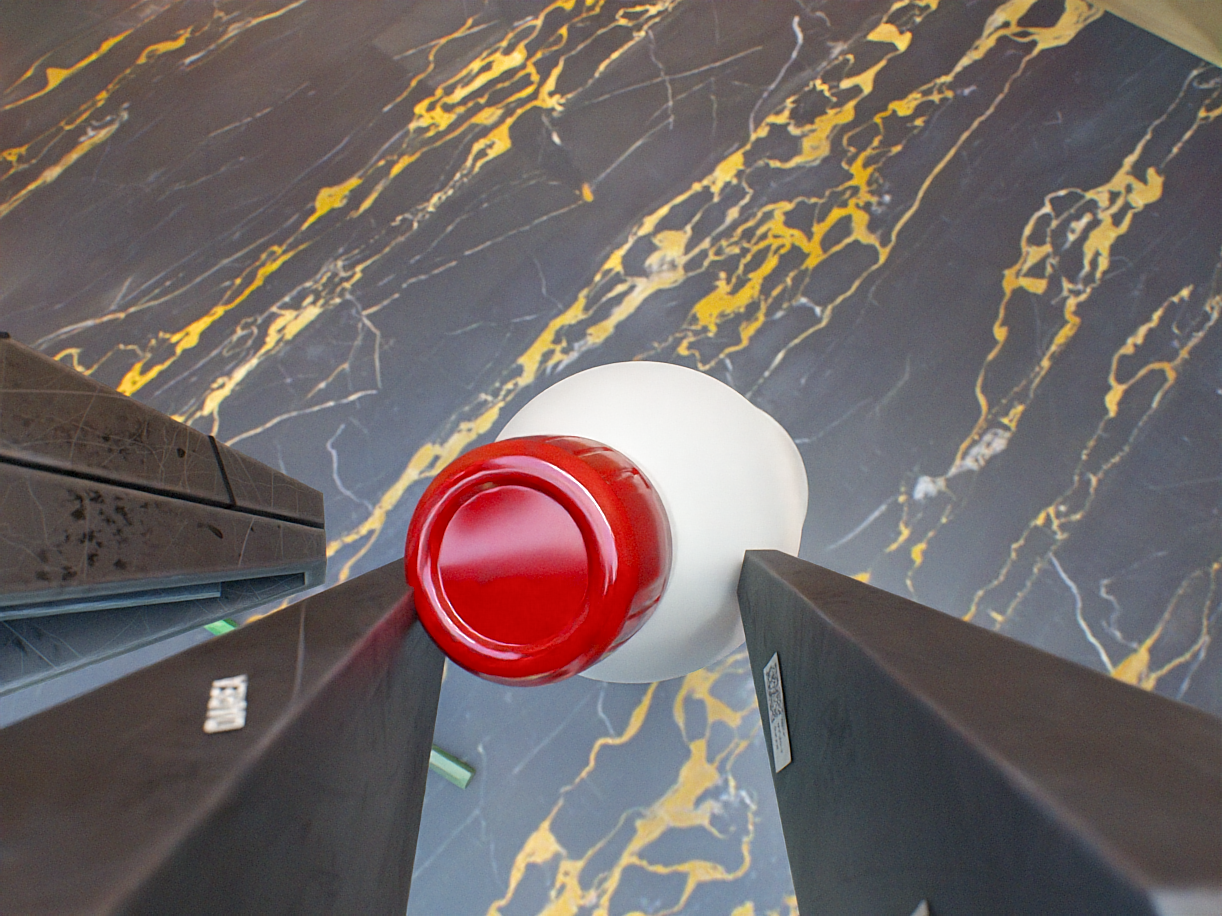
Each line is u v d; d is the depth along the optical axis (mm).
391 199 455
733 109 470
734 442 137
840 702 79
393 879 87
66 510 86
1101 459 378
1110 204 432
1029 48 478
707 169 453
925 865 60
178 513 97
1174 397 388
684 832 325
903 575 361
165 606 112
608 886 319
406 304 428
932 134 456
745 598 125
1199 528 363
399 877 90
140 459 95
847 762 77
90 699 60
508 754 339
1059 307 410
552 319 420
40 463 85
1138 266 417
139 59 507
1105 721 56
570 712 344
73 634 106
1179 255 418
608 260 433
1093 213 431
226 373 416
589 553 93
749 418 150
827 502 375
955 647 73
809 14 496
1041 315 408
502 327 420
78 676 360
